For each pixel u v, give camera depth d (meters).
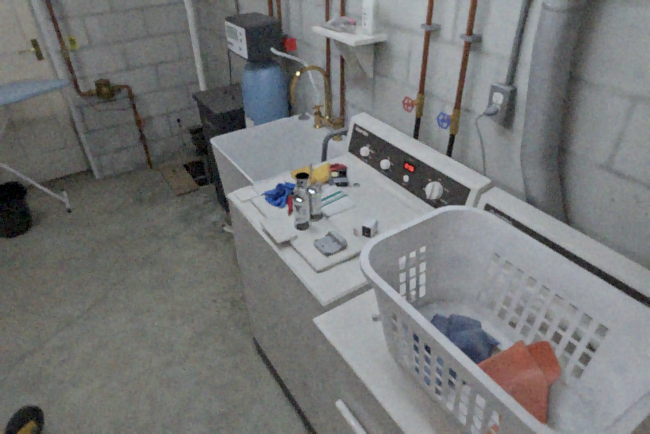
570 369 0.983
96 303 2.475
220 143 2.251
